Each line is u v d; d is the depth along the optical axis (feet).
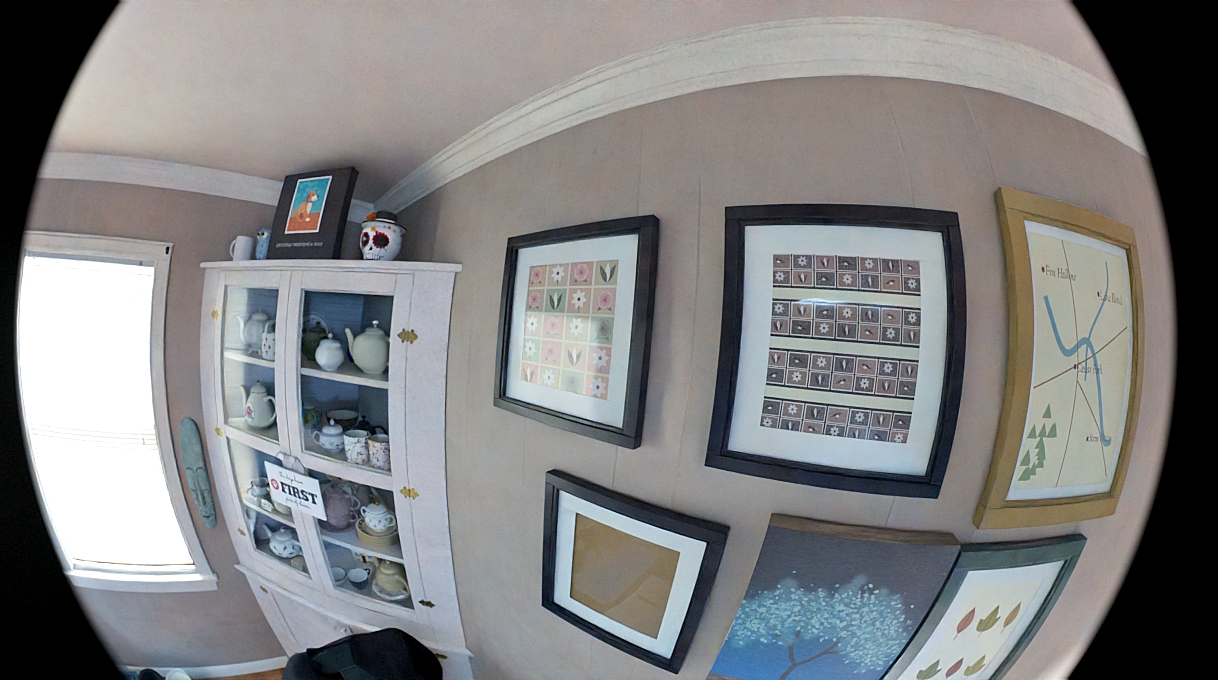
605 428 1.575
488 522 2.220
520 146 2.201
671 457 1.453
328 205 2.398
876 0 0.571
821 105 1.060
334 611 2.325
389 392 2.492
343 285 2.417
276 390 2.302
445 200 2.818
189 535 1.456
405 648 2.004
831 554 0.877
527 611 1.972
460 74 1.639
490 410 2.211
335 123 1.903
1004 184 0.540
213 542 1.797
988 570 0.434
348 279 2.424
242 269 2.202
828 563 0.876
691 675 1.213
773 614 0.955
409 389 2.517
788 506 1.123
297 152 2.176
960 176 0.695
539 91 1.882
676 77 1.450
